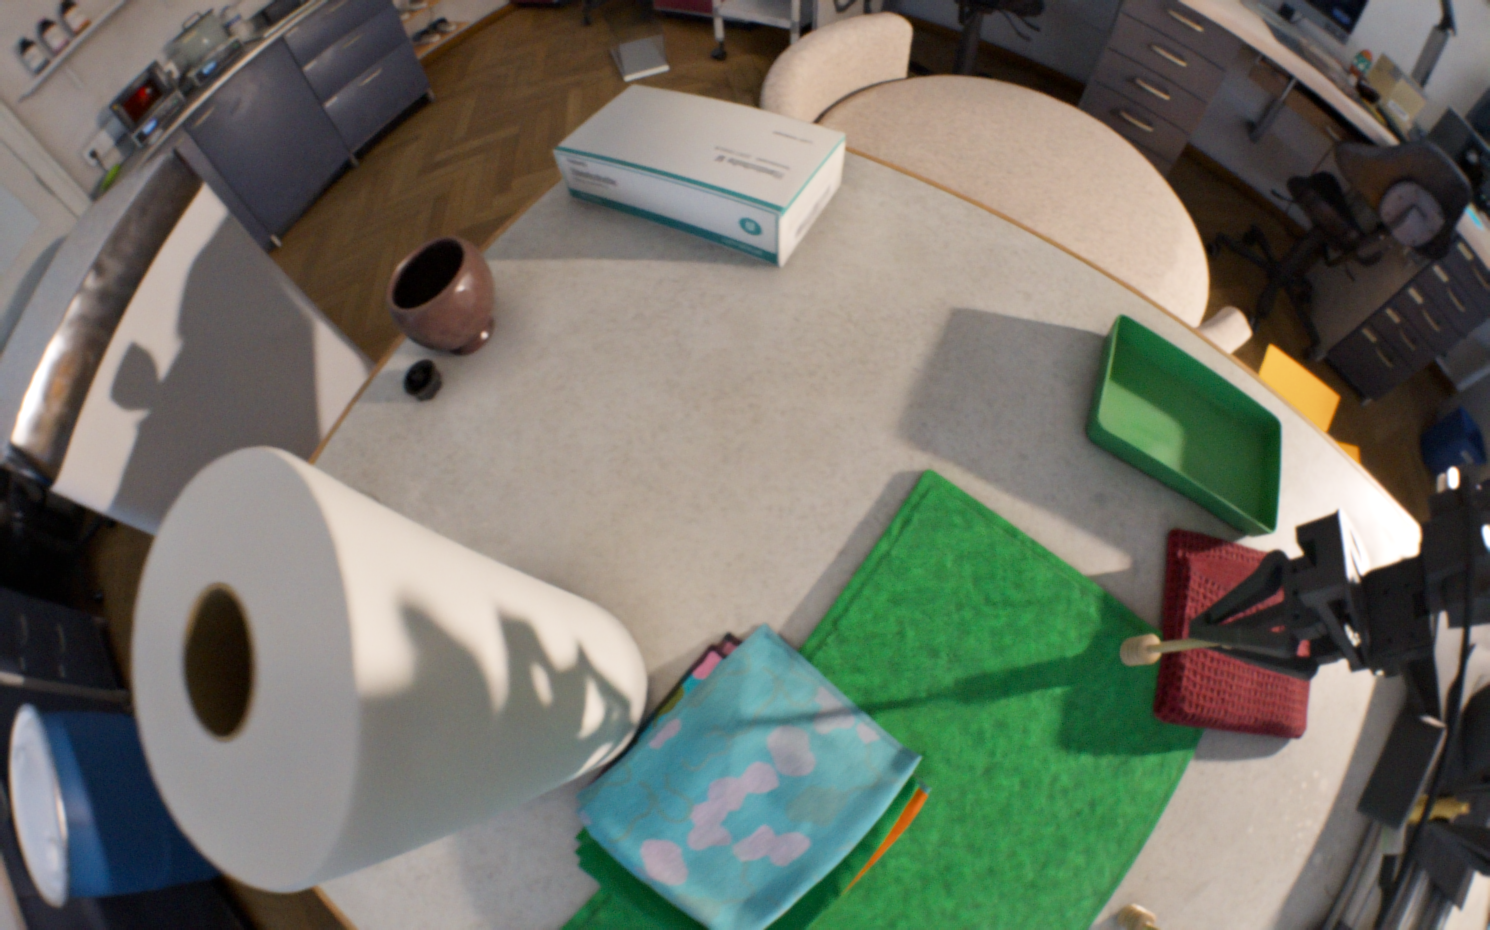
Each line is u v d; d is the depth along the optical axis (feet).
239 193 4.471
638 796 0.904
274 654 0.263
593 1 7.950
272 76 3.921
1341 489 1.188
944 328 1.381
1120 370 1.334
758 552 1.158
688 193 1.341
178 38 2.539
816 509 1.195
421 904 0.792
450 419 1.283
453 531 1.167
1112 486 1.209
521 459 1.240
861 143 3.426
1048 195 3.137
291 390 3.282
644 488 1.213
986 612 1.087
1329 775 0.829
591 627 0.835
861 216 1.539
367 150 6.326
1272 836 0.793
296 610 0.278
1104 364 1.275
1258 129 4.702
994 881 0.849
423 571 0.401
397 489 1.206
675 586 1.129
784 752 0.936
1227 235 5.577
